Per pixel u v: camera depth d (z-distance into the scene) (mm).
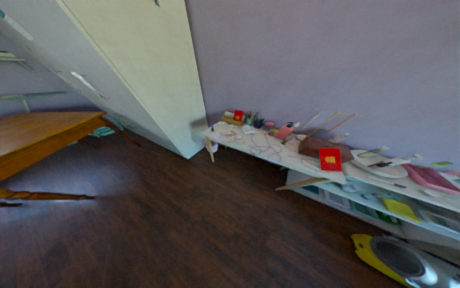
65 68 748
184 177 1135
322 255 681
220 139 715
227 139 715
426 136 487
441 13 287
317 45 431
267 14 430
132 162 1291
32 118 870
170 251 677
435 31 308
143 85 552
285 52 492
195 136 1231
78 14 321
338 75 469
